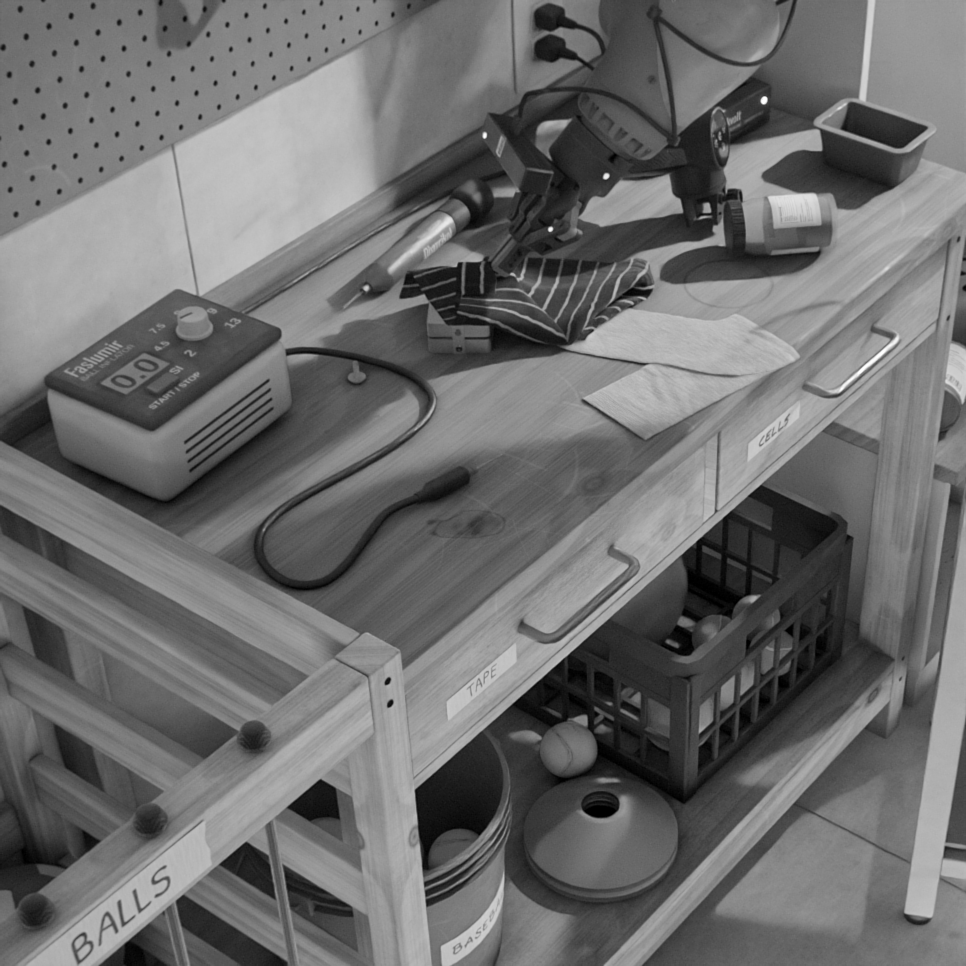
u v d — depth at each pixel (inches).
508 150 77.54
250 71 78.03
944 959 102.33
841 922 104.14
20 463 69.15
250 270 83.47
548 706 106.62
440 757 73.65
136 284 78.96
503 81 92.86
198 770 58.25
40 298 75.19
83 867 55.48
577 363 80.49
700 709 101.91
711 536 118.24
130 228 77.47
